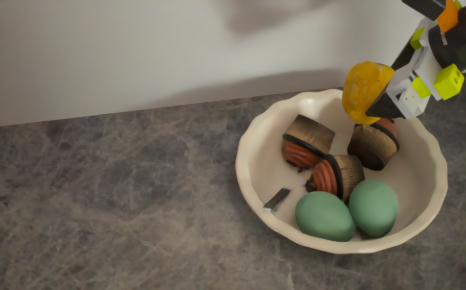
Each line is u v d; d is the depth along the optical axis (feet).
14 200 3.648
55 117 3.964
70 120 3.973
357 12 3.769
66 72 3.783
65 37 3.645
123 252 3.450
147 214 3.582
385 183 3.340
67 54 3.712
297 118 3.652
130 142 3.868
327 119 3.813
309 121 3.595
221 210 3.588
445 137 3.839
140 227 3.536
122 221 3.559
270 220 3.316
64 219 3.572
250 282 3.334
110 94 3.912
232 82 3.965
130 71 3.832
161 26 3.677
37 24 3.574
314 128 3.583
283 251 3.433
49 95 3.864
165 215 3.576
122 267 3.398
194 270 3.381
